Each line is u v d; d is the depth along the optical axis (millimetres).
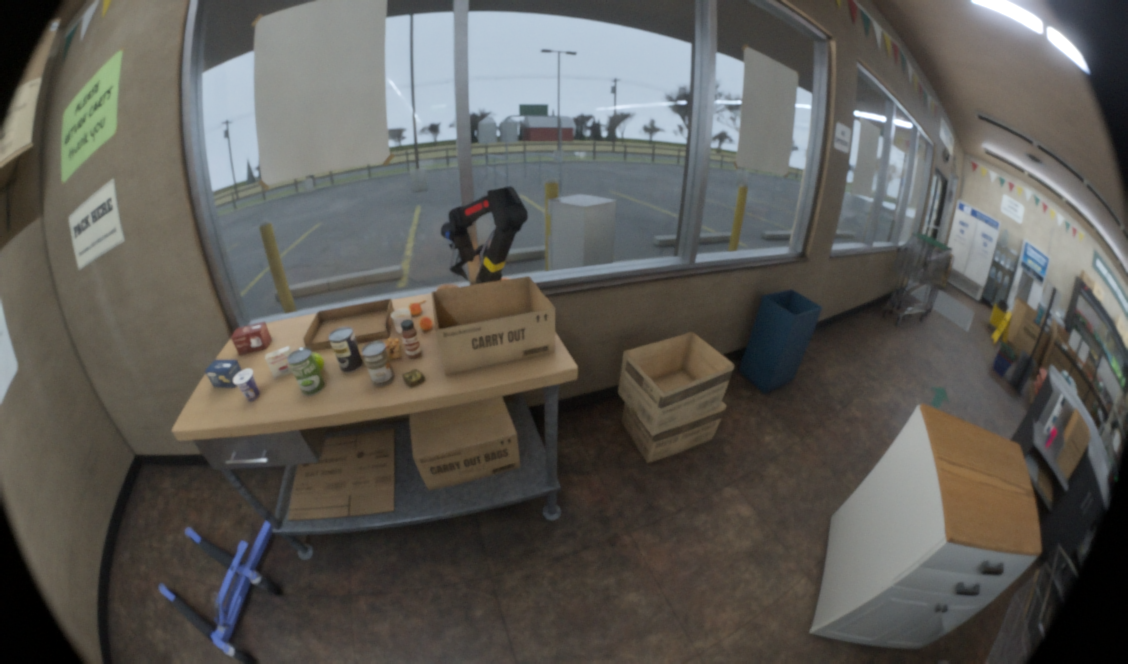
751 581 986
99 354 673
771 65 1399
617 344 1819
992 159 2333
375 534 1190
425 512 1103
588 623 928
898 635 417
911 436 751
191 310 938
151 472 1004
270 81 791
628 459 1619
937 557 343
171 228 764
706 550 1151
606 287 1600
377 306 1152
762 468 1488
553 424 1047
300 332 1038
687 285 1795
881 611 479
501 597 1016
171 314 891
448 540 1217
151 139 553
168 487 992
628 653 811
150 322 840
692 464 1564
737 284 1943
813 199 1930
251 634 586
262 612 702
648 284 1697
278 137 912
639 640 852
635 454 1645
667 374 1779
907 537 515
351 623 813
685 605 953
